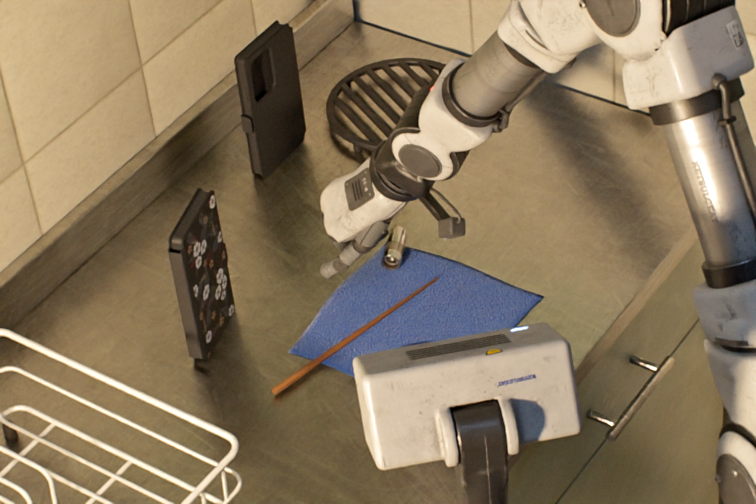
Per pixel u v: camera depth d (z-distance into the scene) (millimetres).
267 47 2192
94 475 1943
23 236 2127
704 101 1520
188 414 1820
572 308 2067
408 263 2141
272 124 2252
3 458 1971
